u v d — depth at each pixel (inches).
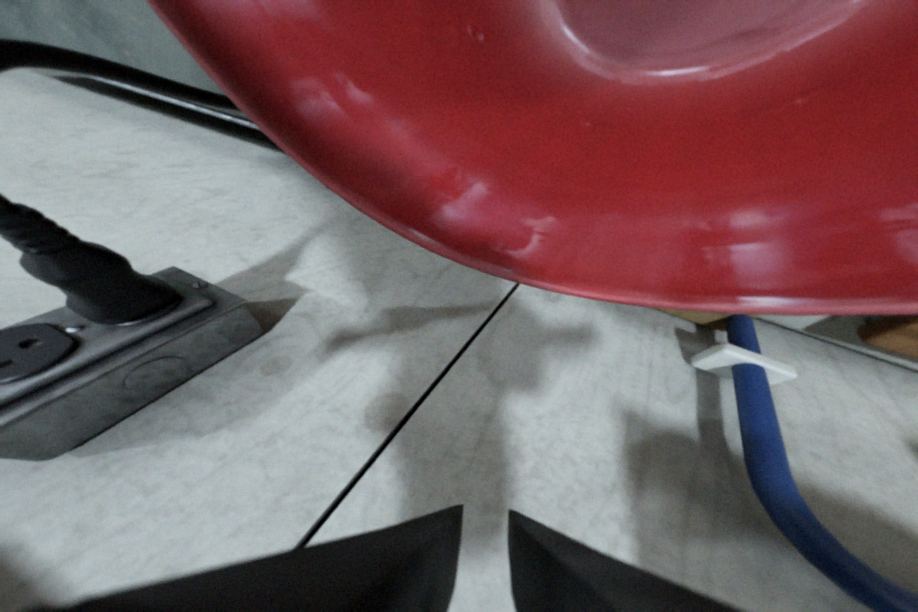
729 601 4.80
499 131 5.81
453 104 5.58
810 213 3.57
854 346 9.62
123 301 4.81
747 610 4.75
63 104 17.22
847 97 4.20
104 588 4.01
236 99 3.89
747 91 5.13
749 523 5.70
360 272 9.65
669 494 5.89
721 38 5.13
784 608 4.83
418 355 7.53
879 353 9.45
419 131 5.24
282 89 4.17
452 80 5.57
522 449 6.16
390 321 8.26
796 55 4.78
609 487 5.84
